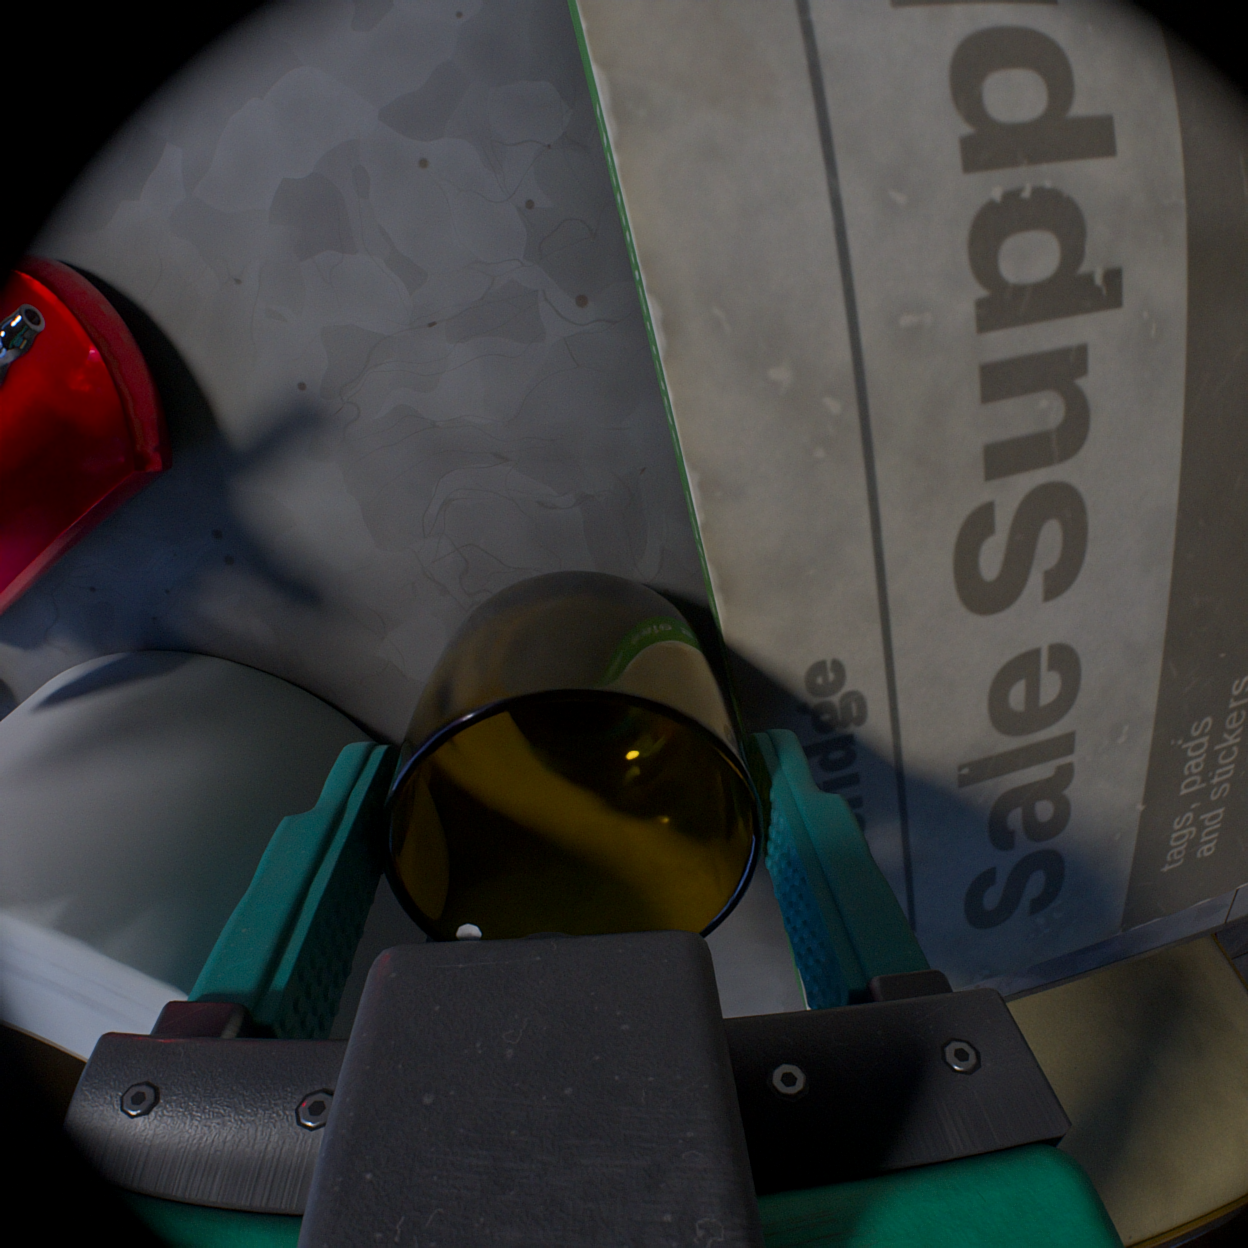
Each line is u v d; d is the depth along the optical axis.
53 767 0.134
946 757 0.210
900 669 0.193
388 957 0.059
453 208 0.152
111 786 0.136
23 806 0.122
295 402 0.166
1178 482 0.179
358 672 0.201
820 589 0.178
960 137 0.135
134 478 0.151
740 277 0.142
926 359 0.156
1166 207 0.146
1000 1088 0.072
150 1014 0.113
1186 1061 0.368
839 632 0.185
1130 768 0.226
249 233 0.147
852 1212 0.060
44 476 0.145
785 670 0.188
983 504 0.174
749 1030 0.078
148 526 0.173
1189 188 0.144
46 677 0.186
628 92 0.123
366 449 0.174
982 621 0.190
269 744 0.174
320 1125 0.064
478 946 0.061
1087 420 0.168
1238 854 0.260
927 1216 0.059
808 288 0.145
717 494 0.163
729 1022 0.079
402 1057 0.051
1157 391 0.167
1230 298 0.158
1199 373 0.166
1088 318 0.156
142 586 0.179
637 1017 0.055
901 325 0.151
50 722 0.149
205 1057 0.068
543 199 0.154
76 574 0.174
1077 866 0.244
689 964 0.061
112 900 0.116
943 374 0.158
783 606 0.179
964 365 0.157
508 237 0.157
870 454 0.164
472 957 0.060
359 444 0.173
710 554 0.169
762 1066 0.074
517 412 0.176
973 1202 0.060
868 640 0.187
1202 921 0.328
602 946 0.062
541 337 0.168
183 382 0.159
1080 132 0.136
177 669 0.180
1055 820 0.231
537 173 0.152
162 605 0.183
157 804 0.139
